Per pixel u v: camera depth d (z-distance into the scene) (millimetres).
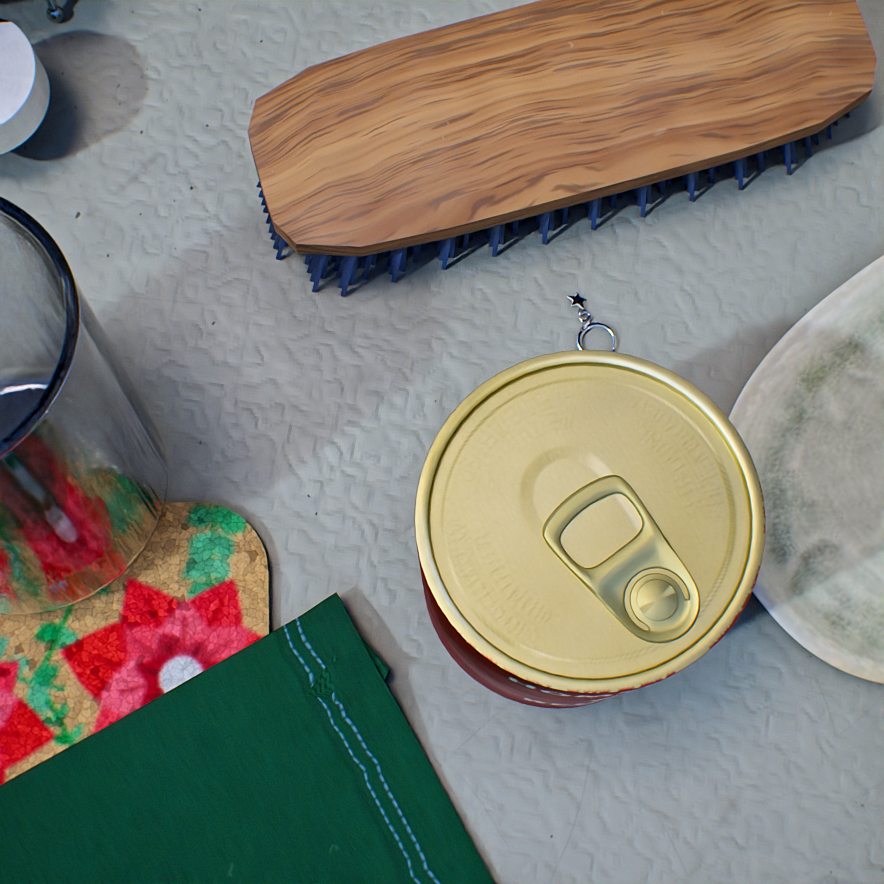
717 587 333
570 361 343
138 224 467
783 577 433
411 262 464
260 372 457
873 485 440
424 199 424
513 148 427
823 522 437
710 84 431
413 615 440
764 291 461
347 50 480
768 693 434
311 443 451
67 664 433
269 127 432
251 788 422
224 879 417
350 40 481
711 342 458
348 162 427
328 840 422
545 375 344
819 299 461
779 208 467
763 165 471
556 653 330
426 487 336
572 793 428
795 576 434
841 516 438
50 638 434
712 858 424
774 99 431
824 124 437
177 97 477
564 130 428
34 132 475
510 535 336
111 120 475
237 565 439
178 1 485
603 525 337
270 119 433
